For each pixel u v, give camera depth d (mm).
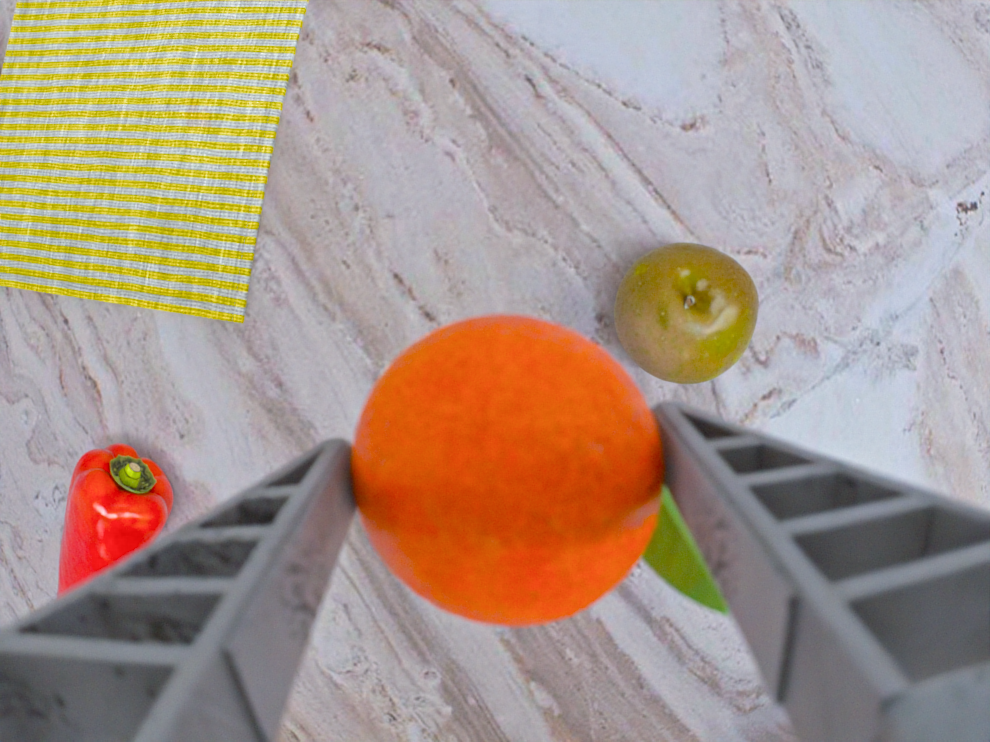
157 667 57
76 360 355
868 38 328
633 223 341
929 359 342
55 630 65
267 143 339
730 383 347
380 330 349
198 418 355
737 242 341
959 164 332
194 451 357
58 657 57
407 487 98
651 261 302
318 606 90
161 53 336
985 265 337
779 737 363
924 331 341
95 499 299
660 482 105
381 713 367
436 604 109
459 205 343
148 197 343
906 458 347
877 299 341
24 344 355
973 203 334
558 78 336
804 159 336
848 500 81
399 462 99
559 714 364
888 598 54
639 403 105
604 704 363
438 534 98
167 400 355
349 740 369
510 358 99
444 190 342
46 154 342
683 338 289
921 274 339
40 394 357
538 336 103
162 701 50
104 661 57
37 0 334
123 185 343
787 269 341
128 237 345
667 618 358
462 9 334
